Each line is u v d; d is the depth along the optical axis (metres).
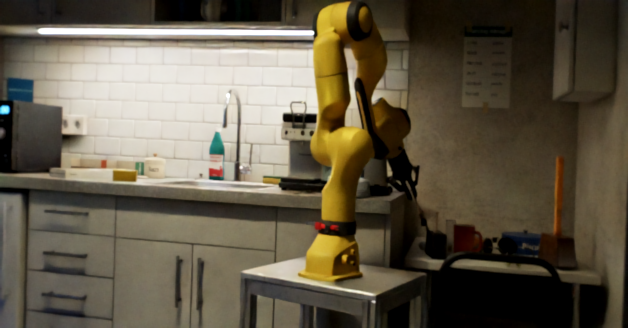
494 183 2.792
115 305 2.580
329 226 1.954
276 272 1.975
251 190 2.482
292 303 2.411
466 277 2.063
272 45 3.011
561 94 2.246
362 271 2.067
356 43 2.065
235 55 3.054
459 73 2.822
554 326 2.068
